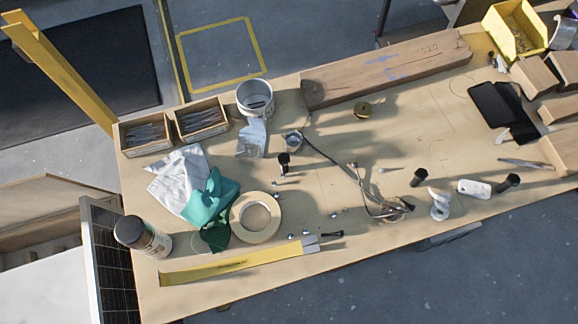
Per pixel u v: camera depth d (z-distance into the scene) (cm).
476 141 104.6
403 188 100.1
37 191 116.7
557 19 111.1
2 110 202.2
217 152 105.8
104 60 212.5
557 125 105.6
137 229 77.9
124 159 105.9
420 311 158.5
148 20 222.8
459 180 100.5
